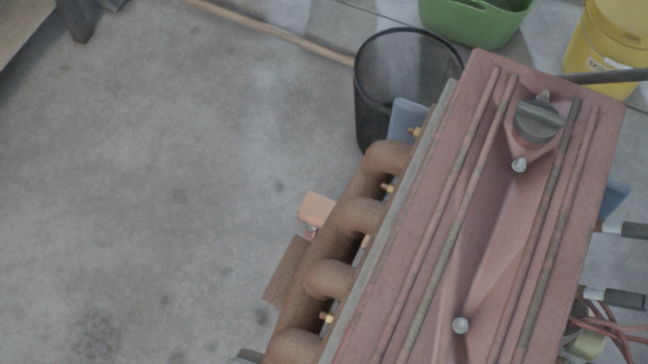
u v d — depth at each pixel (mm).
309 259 789
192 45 2199
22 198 1912
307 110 2090
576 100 683
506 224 617
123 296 1784
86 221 1885
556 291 587
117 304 1773
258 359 797
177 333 1742
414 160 743
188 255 1847
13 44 1947
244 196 1940
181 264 1834
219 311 1775
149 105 2080
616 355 1748
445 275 591
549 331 569
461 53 2220
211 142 2023
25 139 2007
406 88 2035
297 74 2155
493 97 685
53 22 2231
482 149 652
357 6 2306
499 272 594
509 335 566
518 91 690
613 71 1045
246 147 2019
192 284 1808
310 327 752
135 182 1950
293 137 2041
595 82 1066
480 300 581
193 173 1971
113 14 2254
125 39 2203
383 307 575
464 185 635
